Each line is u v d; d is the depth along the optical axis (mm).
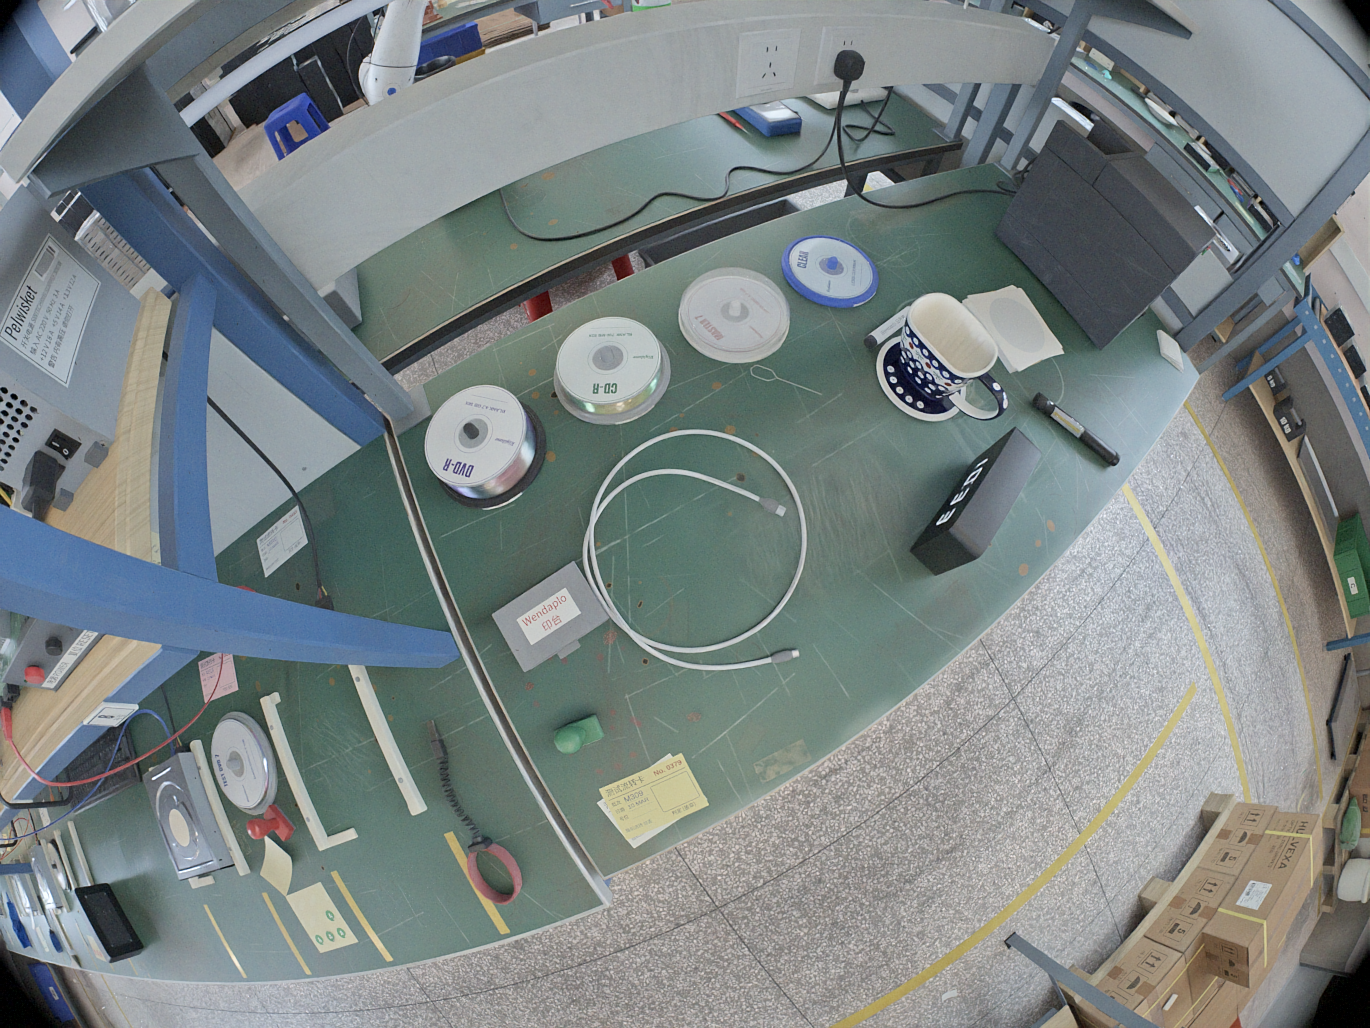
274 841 376
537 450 526
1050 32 484
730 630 472
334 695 446
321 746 424
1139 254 429
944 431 539
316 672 453
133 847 322
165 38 72
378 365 482
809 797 1074
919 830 1022
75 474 142
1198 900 593
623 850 400
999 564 484
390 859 384
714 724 442
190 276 238
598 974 900
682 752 433
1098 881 881
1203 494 1305
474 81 309
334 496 525
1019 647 1173
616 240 689
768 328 571
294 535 508
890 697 444
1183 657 1105
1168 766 981
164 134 128
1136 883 844
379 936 346
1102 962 745
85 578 95
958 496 463
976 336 481
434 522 512
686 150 768
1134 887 840
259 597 214
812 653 462
